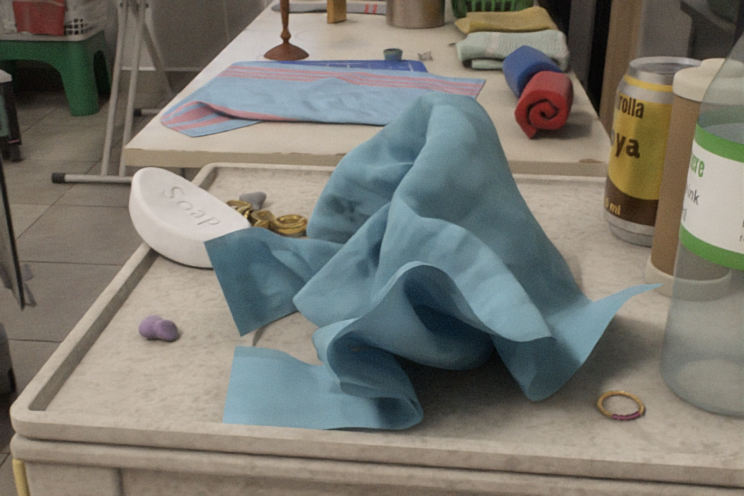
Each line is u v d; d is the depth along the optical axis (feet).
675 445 1.350
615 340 1.627
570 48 12.450
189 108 3.011
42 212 8.993
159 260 1.920
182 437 1.340
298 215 2.072
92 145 10.905
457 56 3.906
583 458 1.283
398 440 1.314
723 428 1.389
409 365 1.548
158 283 1.823
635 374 1.526
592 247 1.991
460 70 3.678
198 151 2.747
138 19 10.102
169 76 13.017
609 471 1.288
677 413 1.424
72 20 11.477
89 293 7.429
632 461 1.277
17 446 1.381
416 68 3.664
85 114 12.011
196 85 3.442
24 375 6.310
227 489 1.401
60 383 1.488
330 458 1.333
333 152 2.733
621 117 1.922
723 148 1.273
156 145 2.786
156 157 2.765
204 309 1.725
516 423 1.398
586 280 1.845
